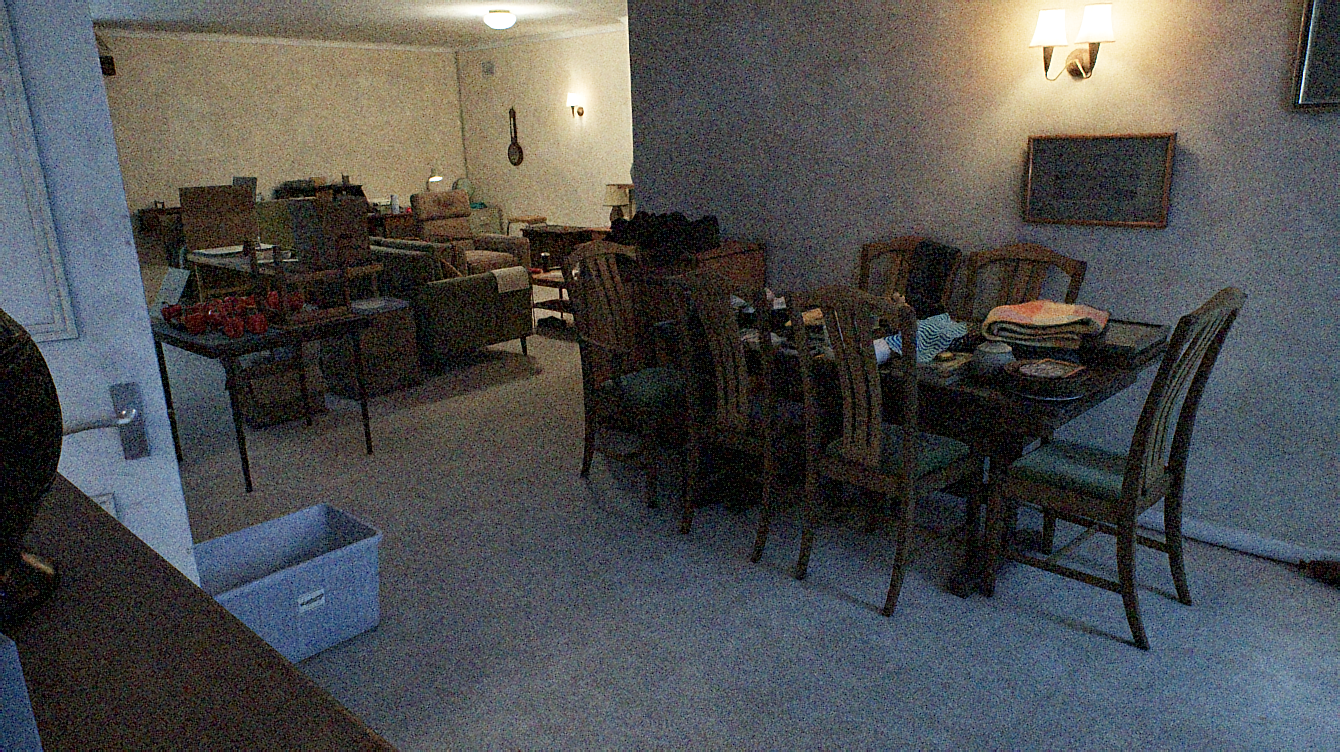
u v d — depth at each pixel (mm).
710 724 2349
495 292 6006
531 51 9389
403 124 9932
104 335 1668
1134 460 2509
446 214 8310
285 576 2575
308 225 5552
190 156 8394
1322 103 2748
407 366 5557
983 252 3538
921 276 3697
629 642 2735
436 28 8428
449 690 2527
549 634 2792
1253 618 2766
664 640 2740
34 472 467
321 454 4451
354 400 5345
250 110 8721
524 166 9879
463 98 10360
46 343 1628
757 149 4241
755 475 3542
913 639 2706
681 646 2706
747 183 4325
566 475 4081
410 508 3771
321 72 9170
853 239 3993
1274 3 2792
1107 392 2849
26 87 1533
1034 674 2519
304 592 2647
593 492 3879
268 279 4058
